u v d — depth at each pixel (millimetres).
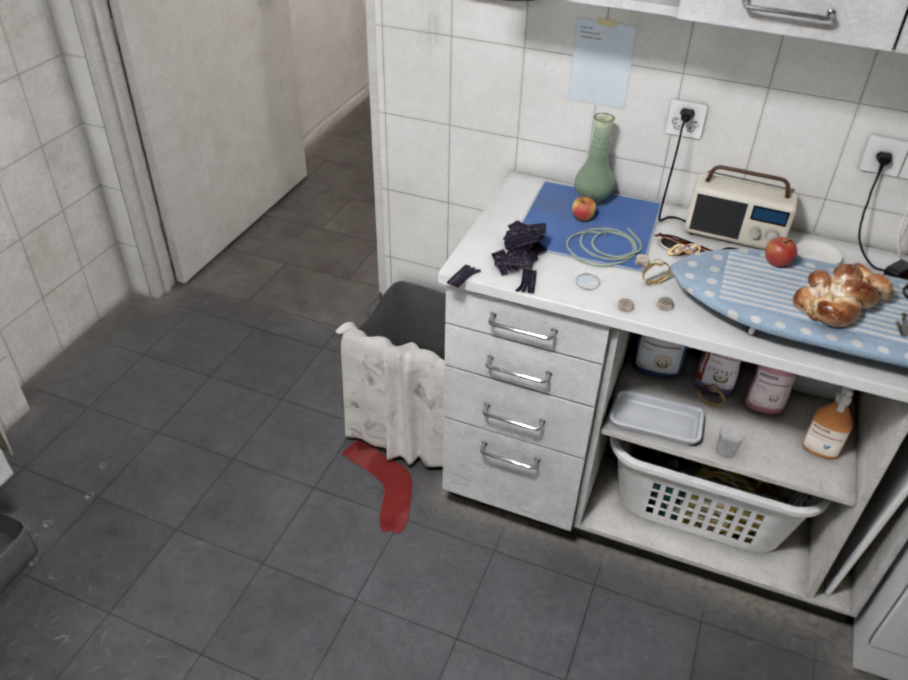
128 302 3174
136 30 2644
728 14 1462
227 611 2128
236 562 2248
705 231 1936
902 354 1530
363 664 2020
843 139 1821
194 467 2516
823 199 1922
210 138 3178
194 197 3179
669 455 2382
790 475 1885
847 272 1622
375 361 2343
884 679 2002
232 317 3110
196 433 2630
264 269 3366
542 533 2344
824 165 1873
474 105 2134
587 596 2183
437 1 1999
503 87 2071
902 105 1729
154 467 2513
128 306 3154
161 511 2380
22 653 2018
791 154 1888
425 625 2108
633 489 2170
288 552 2278
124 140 2789
